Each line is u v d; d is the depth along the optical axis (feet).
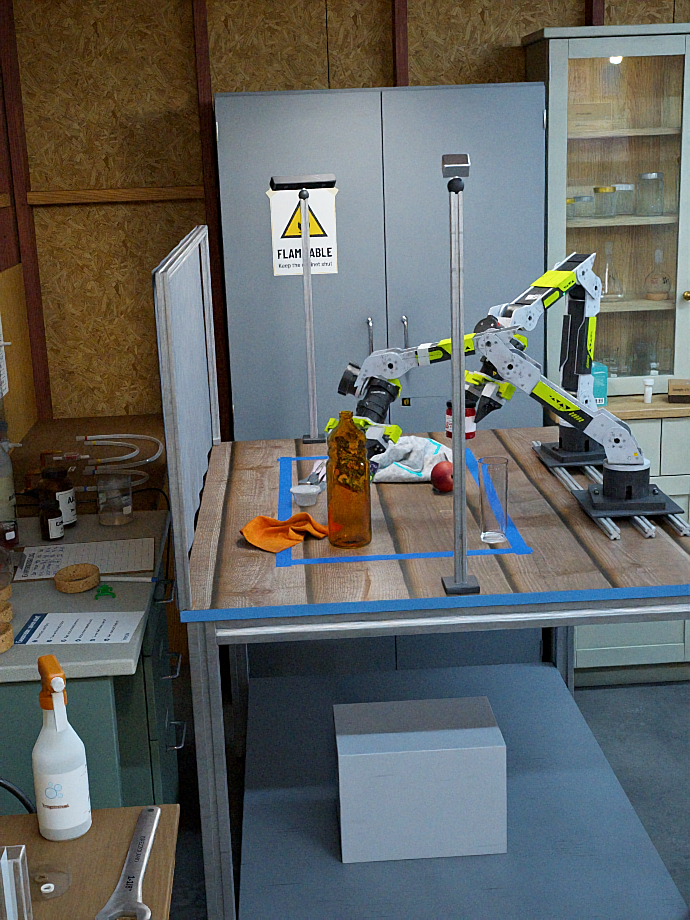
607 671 12.774
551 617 7.089
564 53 11.630
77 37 12.499
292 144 11.165
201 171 12.903
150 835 4.829
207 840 7.316
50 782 4.775
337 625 7.063
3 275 11.705
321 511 8.703
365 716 8.769
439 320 11.653
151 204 12.951
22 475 10.777
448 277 11.559
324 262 11.442
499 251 11.531
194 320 9.454
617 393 12.482
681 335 12.378
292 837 8.763
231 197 11.243
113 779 7.084
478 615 7.096
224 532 8.305
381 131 11.256
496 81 12.883
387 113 11.155
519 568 7.400
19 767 7.026
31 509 9.755
